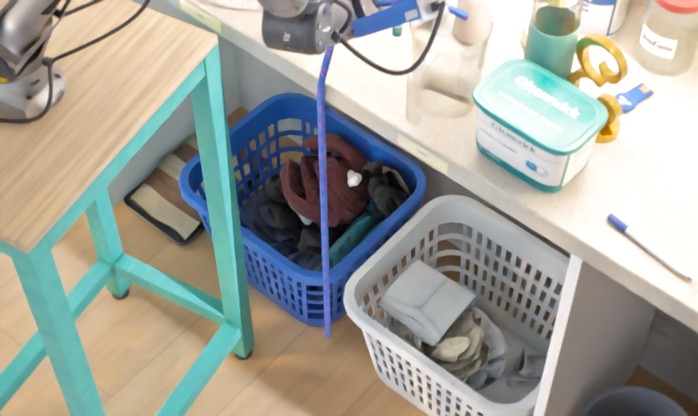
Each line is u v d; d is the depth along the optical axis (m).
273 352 2.495
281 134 2.646
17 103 1.681
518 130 1.564
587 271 1.689
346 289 2.268
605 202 1.614
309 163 2.474
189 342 2.512
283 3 1.373
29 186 1.621
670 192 1.625
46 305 1.662
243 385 2.446
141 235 2.691
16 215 1.589
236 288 2.271
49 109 1.711
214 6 1.866
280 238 2.544
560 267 2.316
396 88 1.752
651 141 1.684
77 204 1.635
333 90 1.755
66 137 1.677
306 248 2.487
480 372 2.356
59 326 1.717
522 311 2.462
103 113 1.705
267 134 2.616
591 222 1.593
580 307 1.771
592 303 1.820
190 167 2.462
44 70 1.697
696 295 1.518
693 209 1.606
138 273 2.456
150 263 2.642
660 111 1.720
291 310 2.523
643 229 1.585
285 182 2.405
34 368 2.347
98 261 2.475
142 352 2.497
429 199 2.625
